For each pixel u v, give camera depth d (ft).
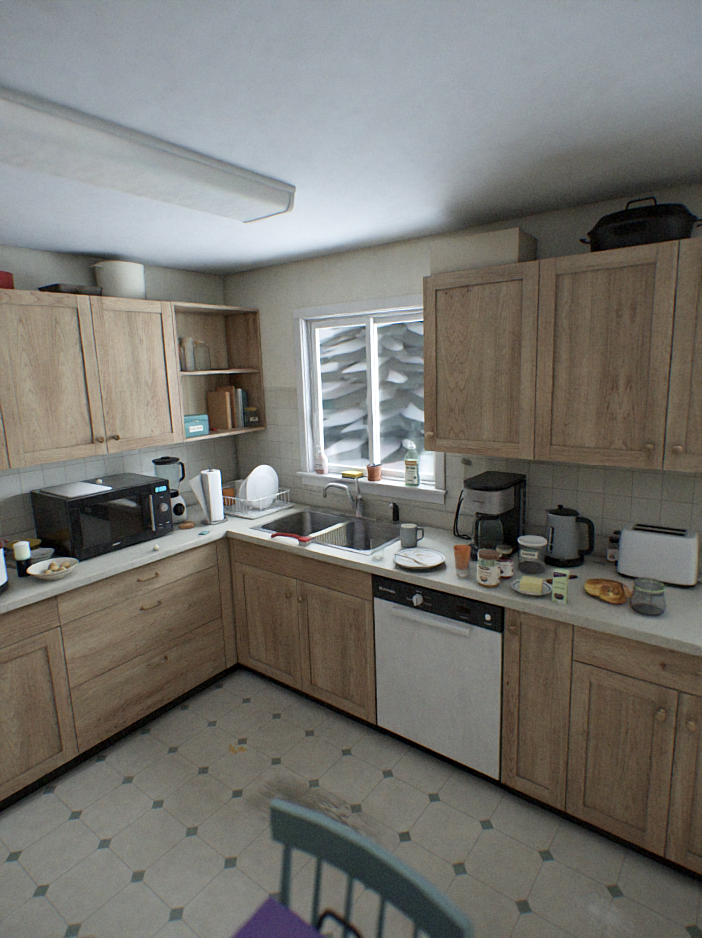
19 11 2.953
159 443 9.466
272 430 11.362
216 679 10.092
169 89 3.826
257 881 6.158
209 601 9.492
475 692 7.053
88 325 8.309
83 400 8.371
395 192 6.309
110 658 8.084
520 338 6.878
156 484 9.022
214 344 11.462
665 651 5.567
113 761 8.133
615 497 7.452
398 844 6.571
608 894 5.875
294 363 10.682
